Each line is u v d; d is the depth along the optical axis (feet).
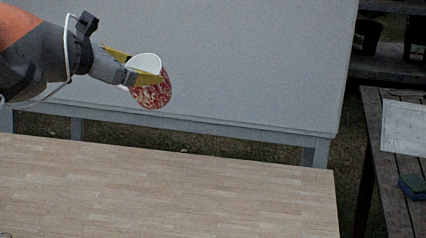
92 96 7.963
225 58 7.610
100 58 4.688
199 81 7.744
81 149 6.495
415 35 15.401
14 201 5.703
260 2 7.338
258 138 7.974
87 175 6.120
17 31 4.202
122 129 13.378
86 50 4.674
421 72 15.099
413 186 7.233
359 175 12.558
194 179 6.194
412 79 14.913
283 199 6.024
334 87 7.588
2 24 4.177
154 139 13.123
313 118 7.749
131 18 7.567
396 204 7.124
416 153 8.070
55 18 7.668
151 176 6.184
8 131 8.318
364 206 9.929
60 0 7.585
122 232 5.453
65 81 4.611
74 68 4.575
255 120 7.839
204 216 5.720
